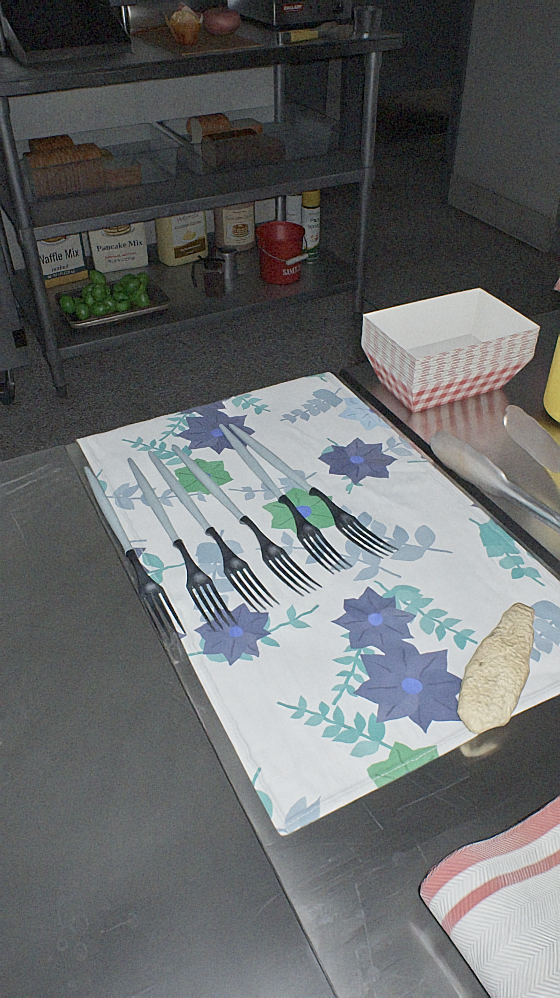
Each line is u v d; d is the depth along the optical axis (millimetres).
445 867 365
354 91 4271
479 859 369
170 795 413
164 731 442
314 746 450
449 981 356
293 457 666
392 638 511
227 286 2674
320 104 4340
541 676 486
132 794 413
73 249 2651
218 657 501
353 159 2543
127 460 666
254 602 538
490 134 3386
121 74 1945
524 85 3135
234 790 414
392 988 355
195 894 373
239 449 663
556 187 3142
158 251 2823
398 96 4355
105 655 485
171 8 2353
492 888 356
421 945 368
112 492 633
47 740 439
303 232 2633
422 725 460
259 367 2583
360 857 401
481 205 3553
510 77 3189
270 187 2354
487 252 3294
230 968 348
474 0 3236
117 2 2053
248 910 367
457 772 437
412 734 456
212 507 617
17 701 459
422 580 552
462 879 360
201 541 586
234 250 2676
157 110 2780
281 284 2672
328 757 445
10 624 505
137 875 381
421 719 463
